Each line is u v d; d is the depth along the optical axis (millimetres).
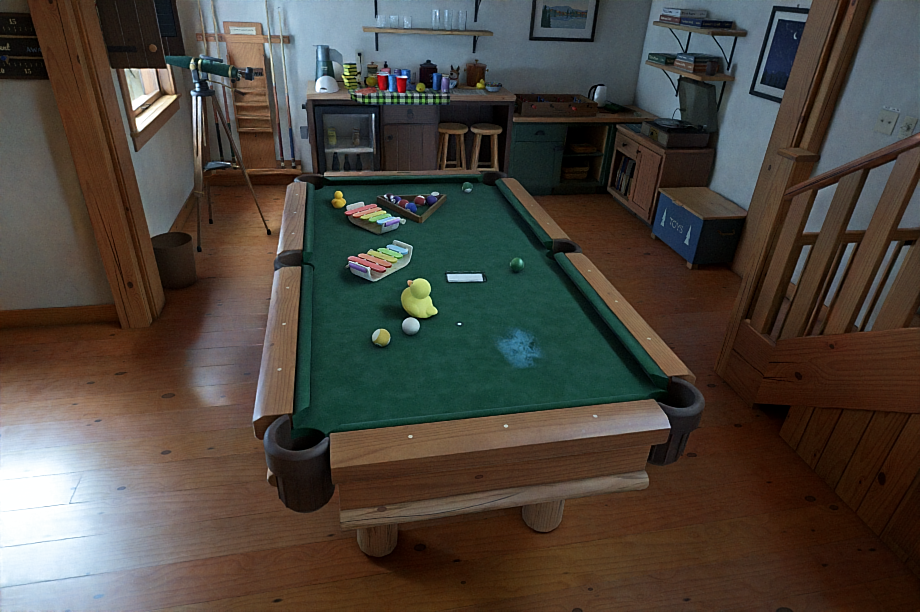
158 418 2589
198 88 3774
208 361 2972
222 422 2586
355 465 1339
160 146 4037
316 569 1980
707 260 4194
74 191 2883
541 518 2106
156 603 1850
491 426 1450
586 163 5721
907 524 2071
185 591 1890
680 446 1625
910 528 2060
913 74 2964
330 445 1367
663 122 4615
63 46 2500
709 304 3756
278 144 5212
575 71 5443
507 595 1931
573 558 2066
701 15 4463
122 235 2945
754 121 4096
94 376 2824
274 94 4933
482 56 5203
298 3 4703
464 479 1497
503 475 1521
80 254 3041
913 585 2036
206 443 2470
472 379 1691
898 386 2078
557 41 5274
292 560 2006
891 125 3092
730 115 4338
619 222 4952
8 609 1811
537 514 2106
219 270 3845
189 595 1878
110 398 2690
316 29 4823
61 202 2896
